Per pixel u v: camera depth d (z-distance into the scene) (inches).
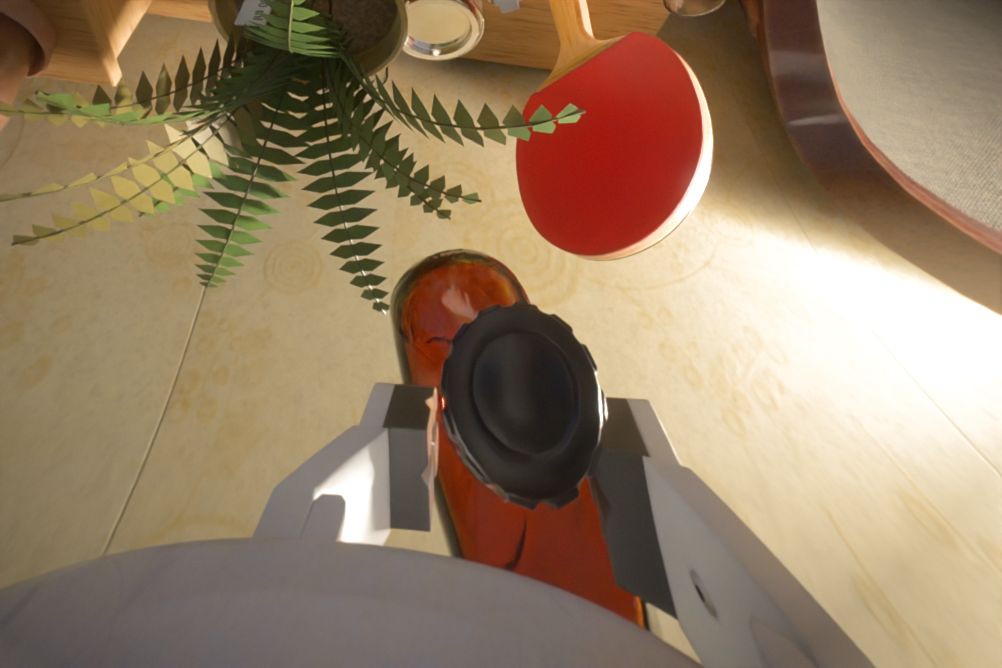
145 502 12.24
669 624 12.60
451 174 19.20
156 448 12.72
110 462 12.56
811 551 13.91
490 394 3.89
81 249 15.49
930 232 16.80
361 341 14.88
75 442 12.75
